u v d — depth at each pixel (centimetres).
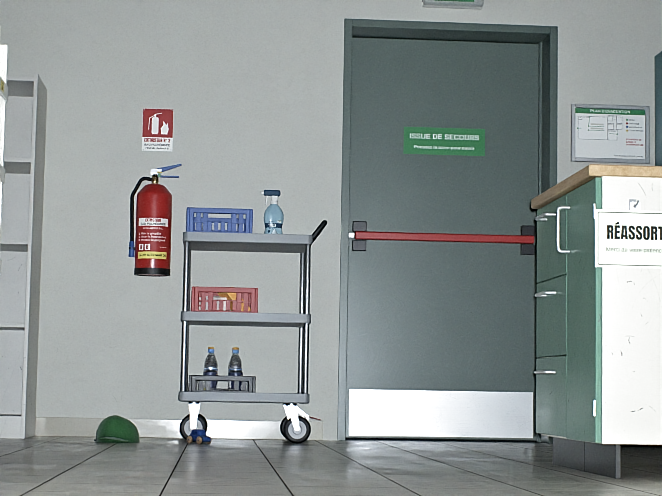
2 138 392.3
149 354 719.8
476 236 750.5
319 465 478.6
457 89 764.0
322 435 721.3
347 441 711.7
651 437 432.7
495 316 754.5
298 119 736.1
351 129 757.8
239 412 720.5
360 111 759.0
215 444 643.1
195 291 673.3
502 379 751.8
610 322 434.9
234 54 736.7
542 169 758.8
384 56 762.6
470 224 757.9
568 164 744.5
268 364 723.7
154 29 734.8
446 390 749.1
